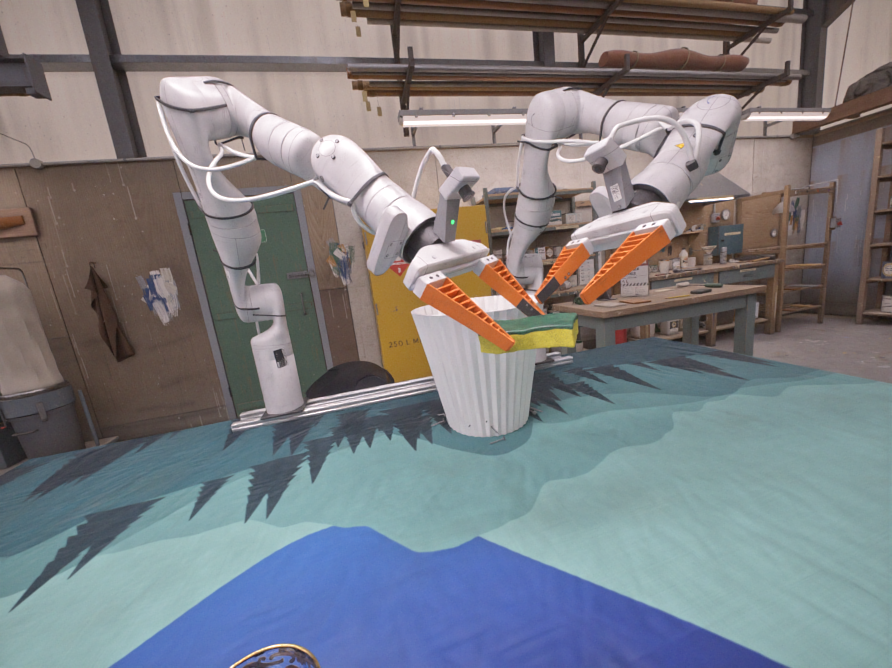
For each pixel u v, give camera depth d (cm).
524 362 65.8
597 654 29.1
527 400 70.2
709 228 425.4
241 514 53.1
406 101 300.6
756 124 451.6
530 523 44.7
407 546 43.2
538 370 104.9
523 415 69.9
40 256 275.2
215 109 55.0
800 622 29.5
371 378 192.5
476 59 354.0
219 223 66.1
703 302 206.0
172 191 289.9
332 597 37.3
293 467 65.2
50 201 271.1
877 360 295.8
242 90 309.4
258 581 40.5
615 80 321.6
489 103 363.8
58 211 273.4
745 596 32.3
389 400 94.2
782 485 45.9
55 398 256.5
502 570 38.3
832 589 31.9
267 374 84.7
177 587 40.8
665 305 194.9
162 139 301.3
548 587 35.7
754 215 441.1
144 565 44.8
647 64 327.2
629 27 346.5
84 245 281.2
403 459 63.6
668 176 42.7
